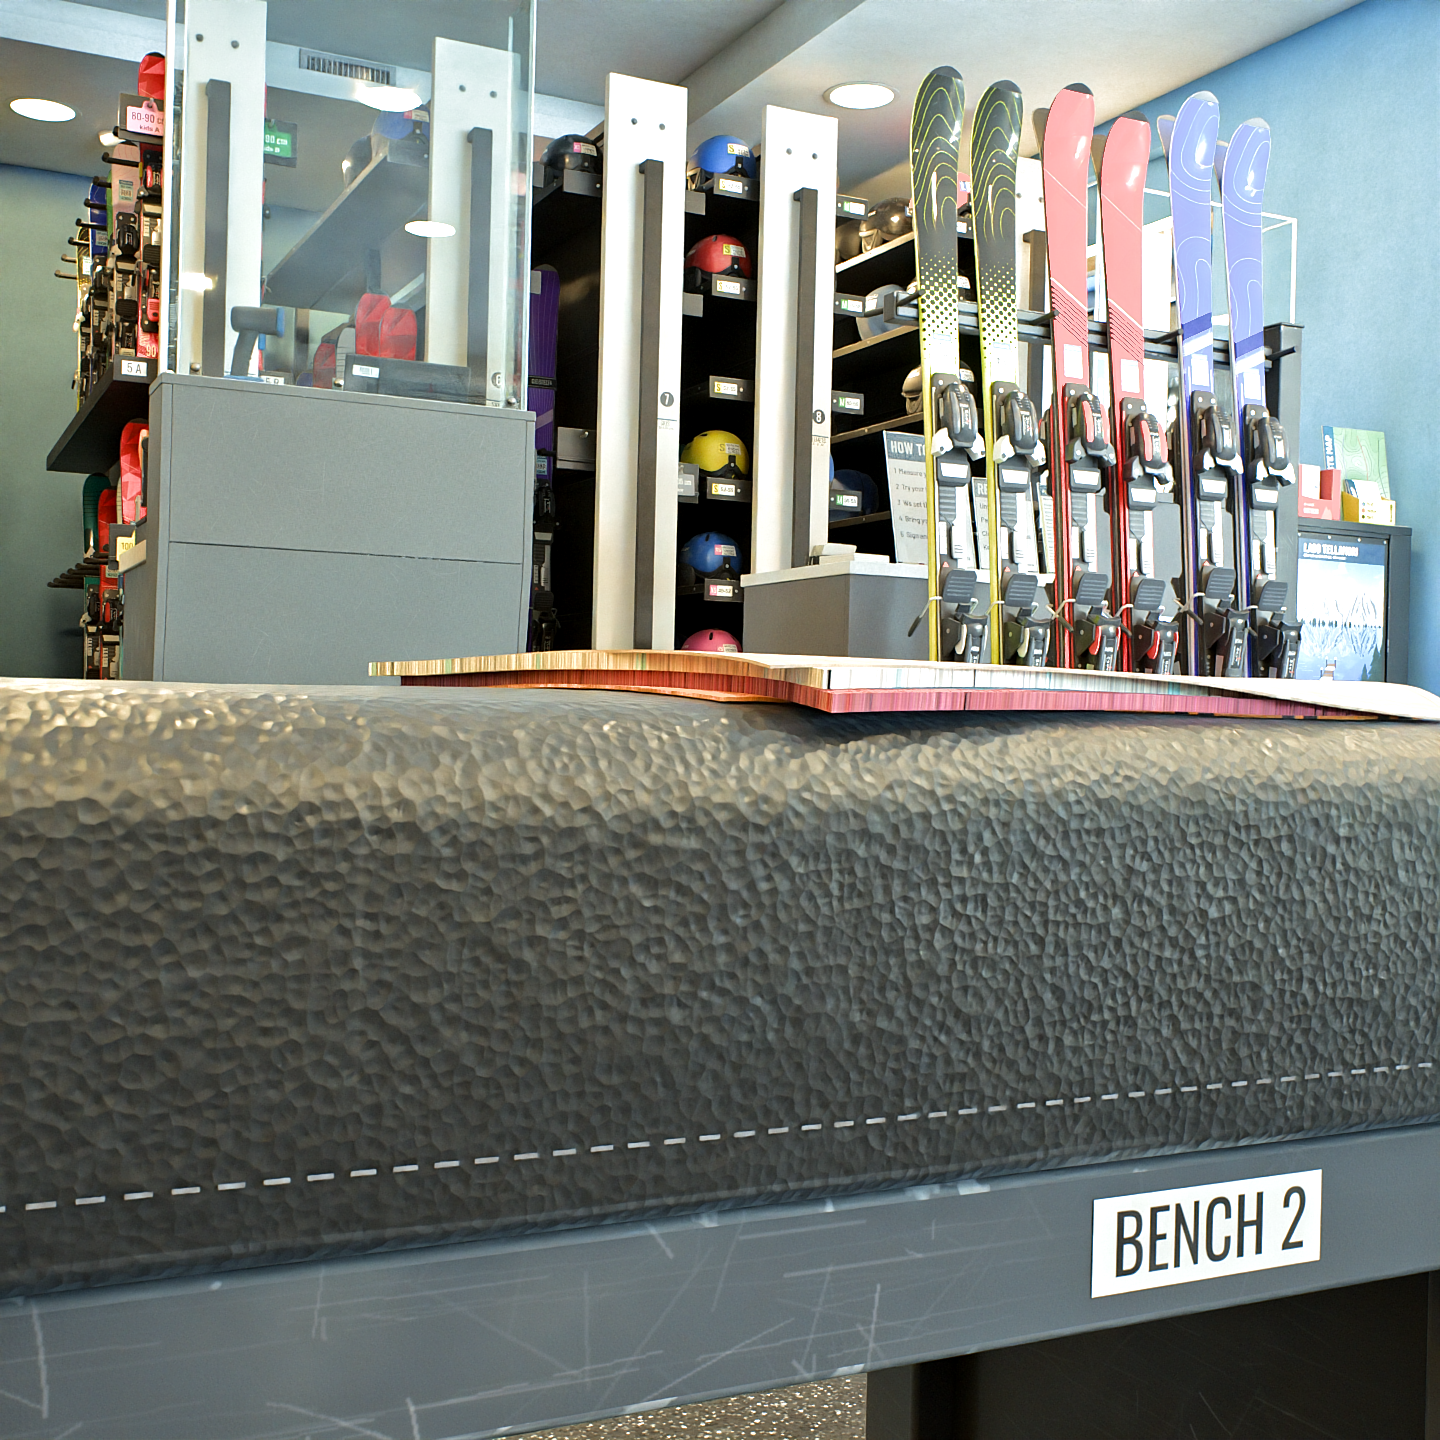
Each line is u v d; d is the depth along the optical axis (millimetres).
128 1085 280
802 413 5137
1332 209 4699
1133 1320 388
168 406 2949
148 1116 282
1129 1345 627
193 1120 285
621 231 4934
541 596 5295
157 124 4422
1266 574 3361
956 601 3041
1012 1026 360
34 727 279
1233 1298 401
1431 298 4390
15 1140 273
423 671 482
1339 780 404
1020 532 3113
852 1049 342
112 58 5243
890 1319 358
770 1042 333
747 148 5290
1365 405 4579
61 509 6406
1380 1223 423
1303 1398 551
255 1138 290
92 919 277
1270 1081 394
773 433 5164
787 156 5174
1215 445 3263
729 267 5269
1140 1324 622
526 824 309
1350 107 4648
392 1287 310
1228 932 387
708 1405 1204
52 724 280
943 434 3021
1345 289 4651
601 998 316
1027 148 5865
